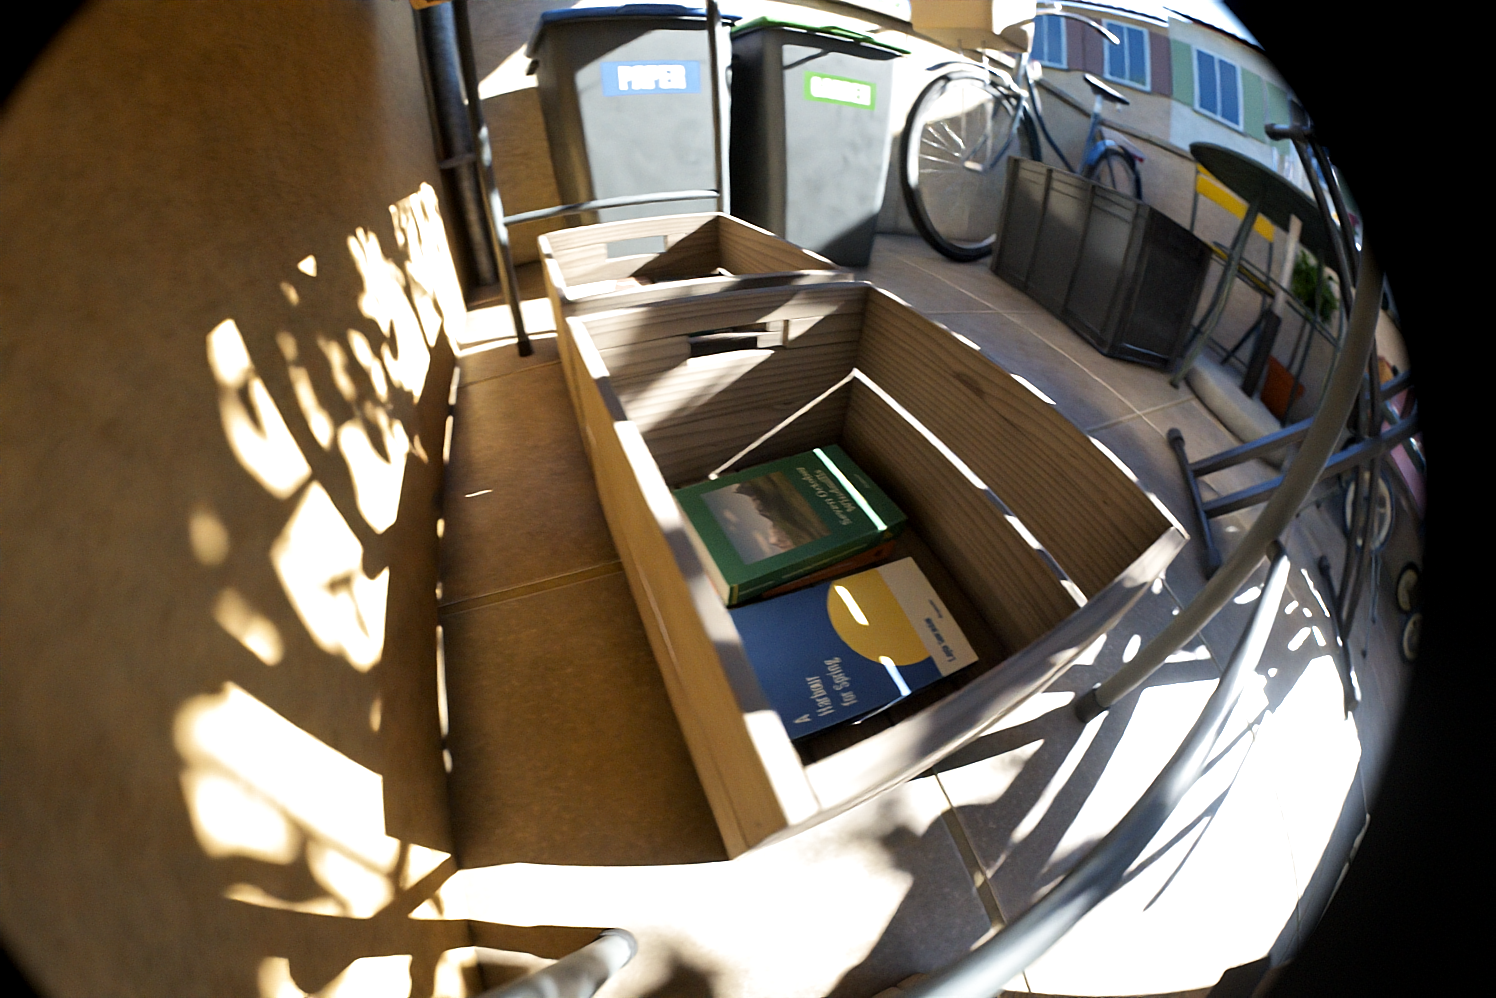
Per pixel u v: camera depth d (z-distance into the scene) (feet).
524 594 1.432
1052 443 0.829
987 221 4.719
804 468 1.426
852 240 3.359
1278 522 0.318
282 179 0.659
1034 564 0.960
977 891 0.708
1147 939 0.384
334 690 0.692
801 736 0.966
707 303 1.217
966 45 2.287
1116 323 2.286
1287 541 1.061
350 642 0.804
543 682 1.218
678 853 0.894
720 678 0.504
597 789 1.012
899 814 0.886
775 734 0.433
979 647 1.121
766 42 2.052
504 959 0.718
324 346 0.913
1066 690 1.000
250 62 0.389
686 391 1.408
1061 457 0.813
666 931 0.768
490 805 0.985
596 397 0.948
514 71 2.718
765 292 1.237
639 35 1.877
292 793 0.474
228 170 0.454
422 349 1.859
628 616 1.348
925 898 0.729
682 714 0.970
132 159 0.212
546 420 2.074
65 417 0.210
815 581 1.339
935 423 1.219
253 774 0.413
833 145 2.689
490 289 3.631
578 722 1.135
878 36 2.793
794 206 3.067
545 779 1.032
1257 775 0.482
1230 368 2.921
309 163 0.779
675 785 1.008
